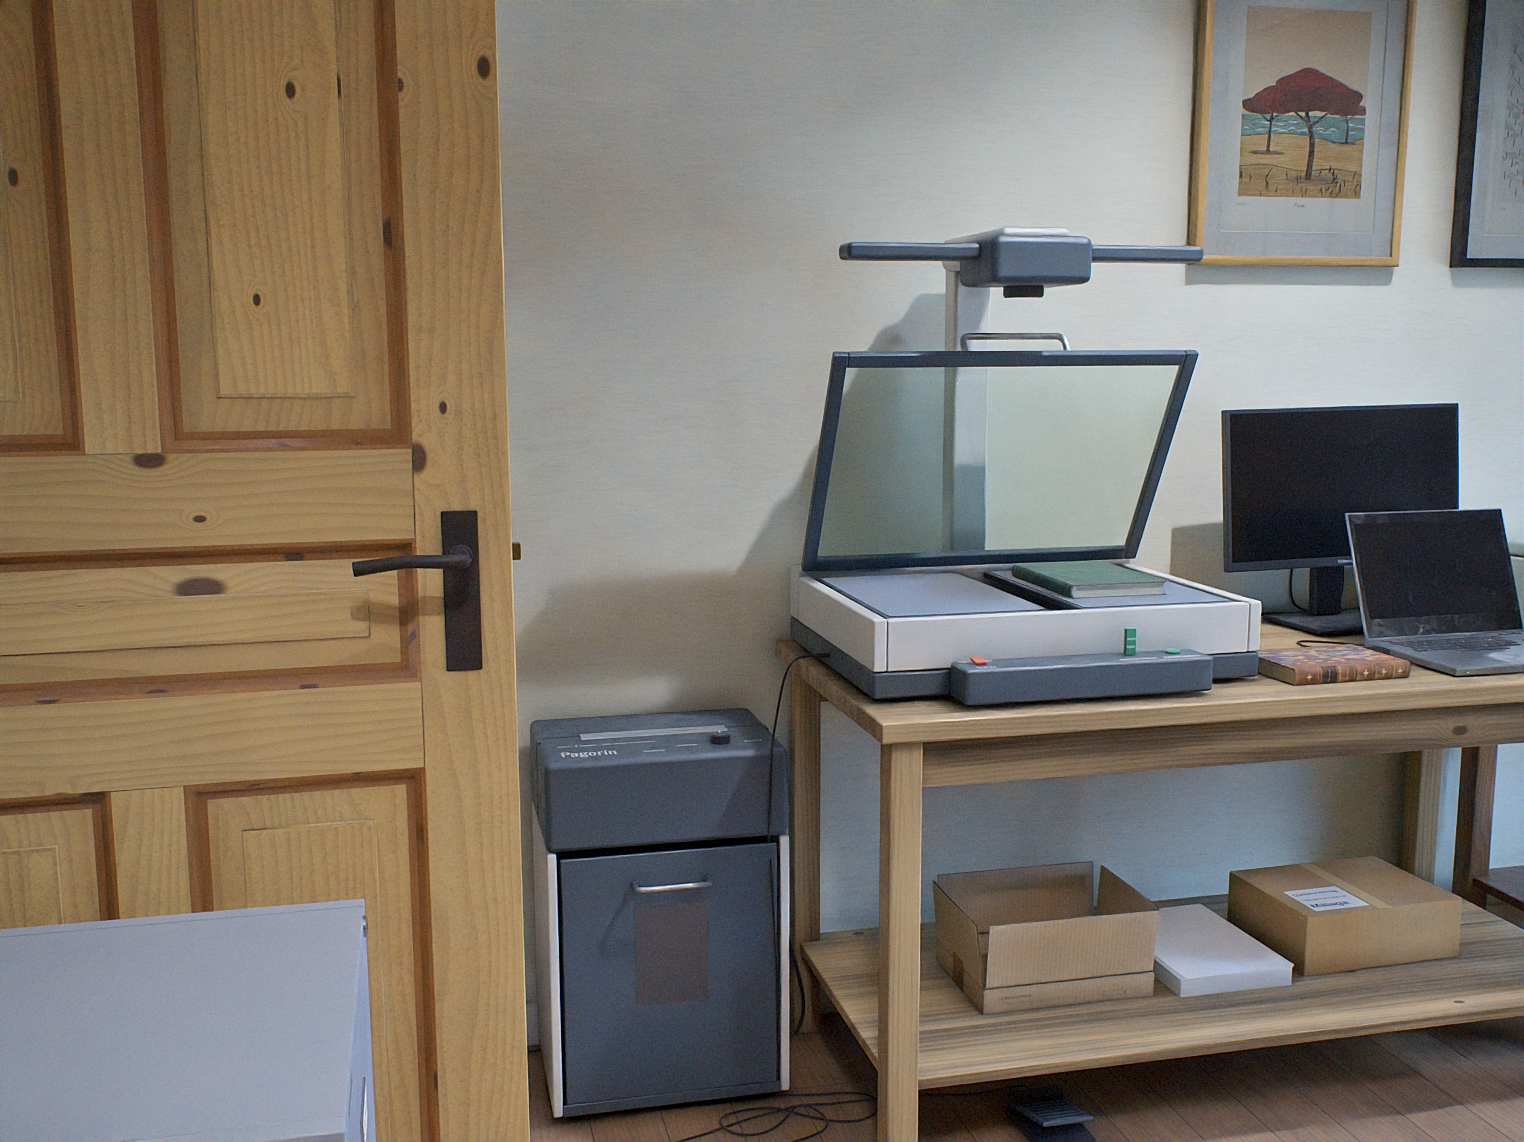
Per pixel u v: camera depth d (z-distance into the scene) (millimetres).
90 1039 1203
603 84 2506
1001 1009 2436
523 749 2643
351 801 1656
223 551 1578
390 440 1608
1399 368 2933
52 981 1315
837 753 2781
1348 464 2773
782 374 2650
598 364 2573
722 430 2640
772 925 2456
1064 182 2718
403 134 1559
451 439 1618
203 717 1592
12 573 1533
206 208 1521
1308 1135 2395
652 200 2553
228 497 1566
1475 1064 2630
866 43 2598
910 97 2629
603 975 2402
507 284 2519
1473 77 2837
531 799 2660
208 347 1545
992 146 2677
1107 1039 2343
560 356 2556
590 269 2546
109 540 1542
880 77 2612
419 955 1705
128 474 1537
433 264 1586
